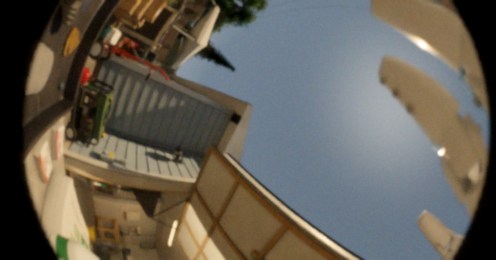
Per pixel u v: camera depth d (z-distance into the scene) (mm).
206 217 1622
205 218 1629
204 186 1797
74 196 117
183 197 2821
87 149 928
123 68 1440
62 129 109
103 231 1959
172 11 1608
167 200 3409
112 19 832
